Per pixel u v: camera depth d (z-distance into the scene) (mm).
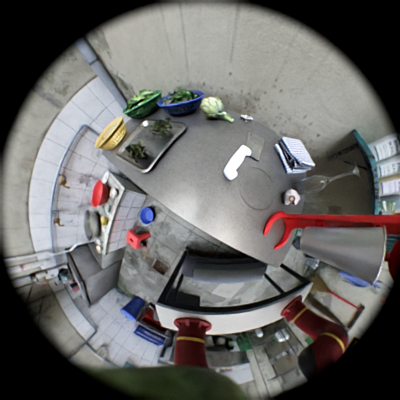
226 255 901
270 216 203
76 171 270
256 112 216
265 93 115
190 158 228
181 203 214
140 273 885
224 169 202
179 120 254
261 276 556
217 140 234
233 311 188
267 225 190
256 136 226
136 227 908
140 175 229
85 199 464
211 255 907
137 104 184
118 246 764
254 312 166
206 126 244
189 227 952
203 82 162
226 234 202
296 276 286
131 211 834
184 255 721
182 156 230
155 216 977
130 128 272
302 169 177
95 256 523
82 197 419
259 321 147
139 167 220
